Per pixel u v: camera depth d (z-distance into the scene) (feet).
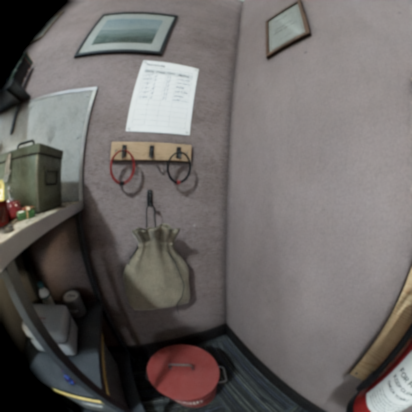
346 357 0.957
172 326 2.329
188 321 2.504
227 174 2.584
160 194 2.058
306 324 1.408
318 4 0.795
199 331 2.658
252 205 2.103
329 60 1.020
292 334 1.553
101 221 1.627
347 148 1.083
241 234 2.338
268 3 1.379
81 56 0.831
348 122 1.039
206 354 1.741
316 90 1.215
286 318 1.645
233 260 2.563
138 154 1.760
